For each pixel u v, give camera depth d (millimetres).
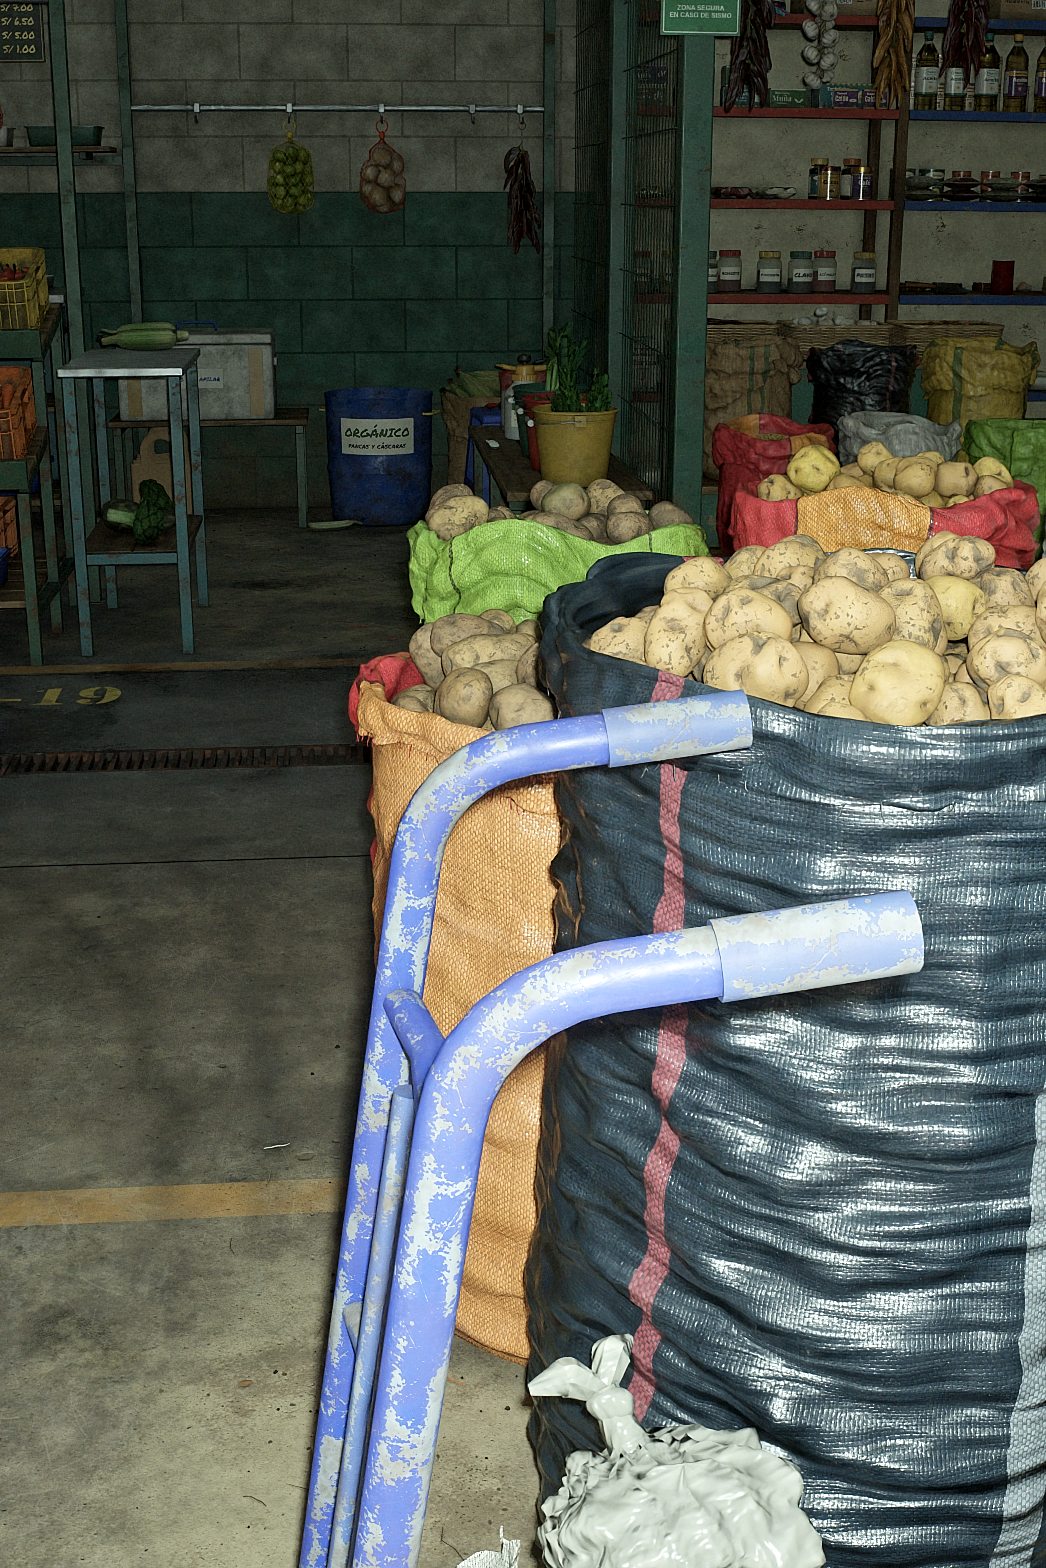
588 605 1418
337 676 4642
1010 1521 1257
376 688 1807
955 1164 1178
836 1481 1264
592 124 6809
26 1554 1632
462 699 1684
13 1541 1648
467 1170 771
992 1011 1158
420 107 6679
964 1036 1163
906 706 1153
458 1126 760
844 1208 1205
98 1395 1856
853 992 1164
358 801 3689
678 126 4529
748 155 6875
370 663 1864
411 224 6856
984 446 4957
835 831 1129
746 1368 1252
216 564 6041
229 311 6887
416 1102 978
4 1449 1772
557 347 5505
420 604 2302
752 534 2292
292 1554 1637
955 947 1144
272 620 5249
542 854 1682
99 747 4043
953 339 5504
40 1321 1978
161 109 6588
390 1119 1021
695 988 753
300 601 5494
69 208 5106
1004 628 1176
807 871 1136
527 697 1678
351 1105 2459
